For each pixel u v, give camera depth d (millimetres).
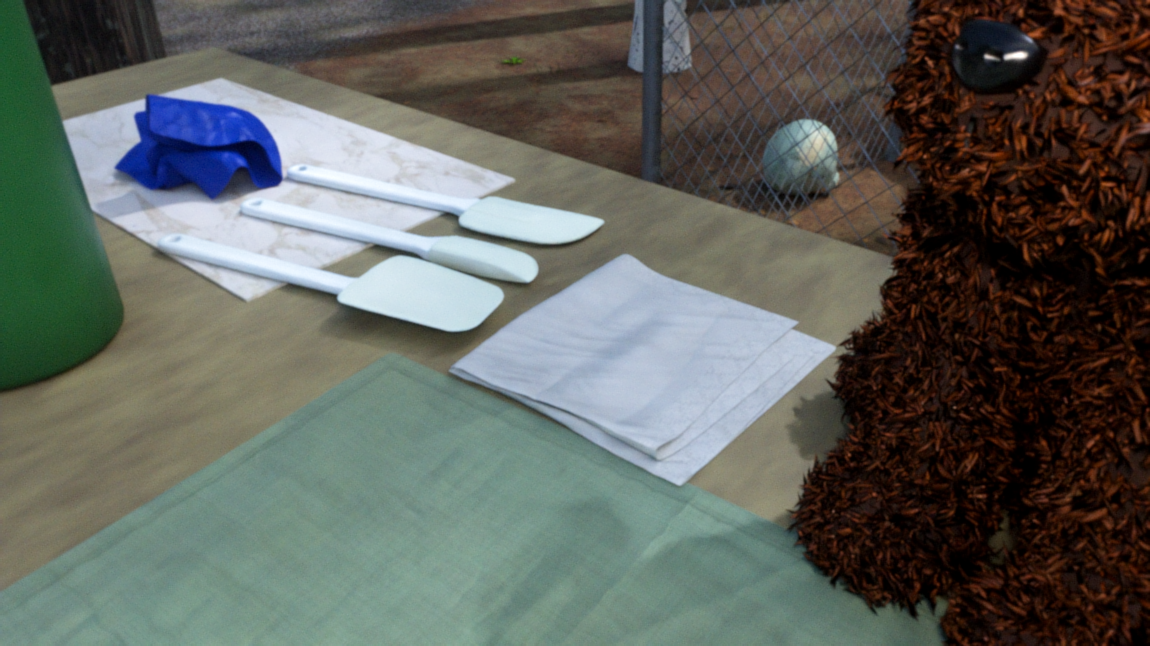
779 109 3888
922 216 305
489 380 468
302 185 702
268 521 397
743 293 552
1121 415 260
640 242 612
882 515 334
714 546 378
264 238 627
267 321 539
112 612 357
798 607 350
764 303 541
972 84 220
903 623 343
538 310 522
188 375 494
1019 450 336
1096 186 204
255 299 561
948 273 298
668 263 586
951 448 317
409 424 452
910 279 318
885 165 3351
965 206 235
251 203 662
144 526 397
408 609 355
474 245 585
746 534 383
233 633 347
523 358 490
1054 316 284
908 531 329
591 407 447
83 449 444
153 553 383
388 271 553
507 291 562
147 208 674
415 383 481
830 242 605
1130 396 251
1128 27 206
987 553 351
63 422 462
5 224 448
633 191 682
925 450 325
